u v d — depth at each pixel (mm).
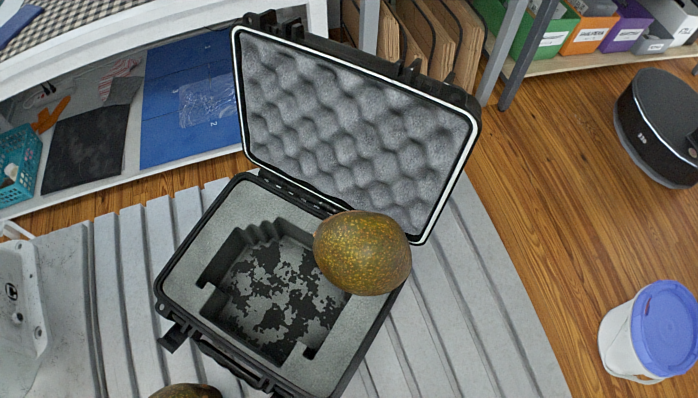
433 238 437
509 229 1263
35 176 1152
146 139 1232
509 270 404
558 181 1362
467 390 340
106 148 1210
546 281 1166
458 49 1284
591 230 1257
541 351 356
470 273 403
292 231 387
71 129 1260
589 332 1070
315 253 303
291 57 278
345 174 341
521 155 1420
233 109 1293
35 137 1263
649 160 1290
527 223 1274
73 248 393
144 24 730
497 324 374
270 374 295
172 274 336
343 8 1544
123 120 1273
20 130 1145
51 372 317
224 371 349
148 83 1373
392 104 250
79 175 1153
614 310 1043
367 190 334
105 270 397
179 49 1472
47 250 390
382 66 246
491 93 1584
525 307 382
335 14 1720
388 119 272
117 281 393
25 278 360
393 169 301
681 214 1285
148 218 433
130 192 1328
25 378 297
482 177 1368
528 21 1240
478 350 371
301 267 394
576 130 1494
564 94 1602
